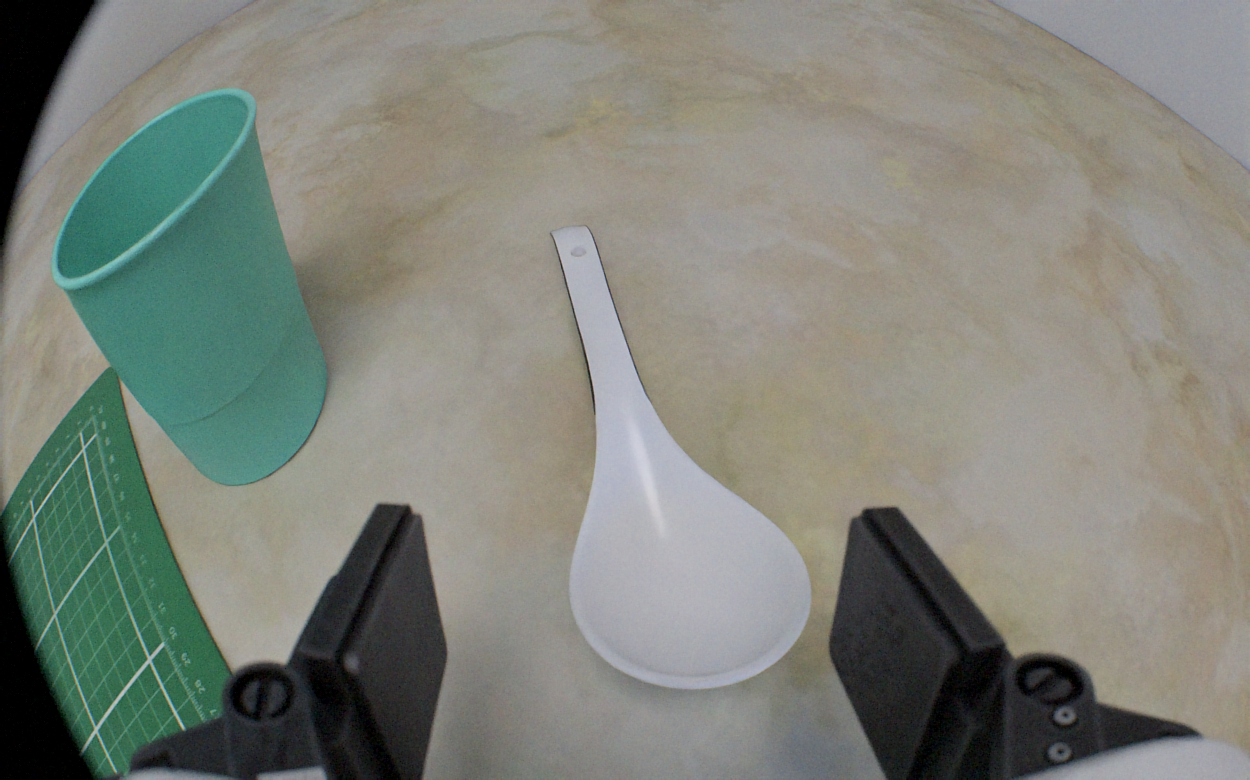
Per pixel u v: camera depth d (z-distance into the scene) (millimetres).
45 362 150
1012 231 285
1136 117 429
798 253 249
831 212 267
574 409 194
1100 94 437
